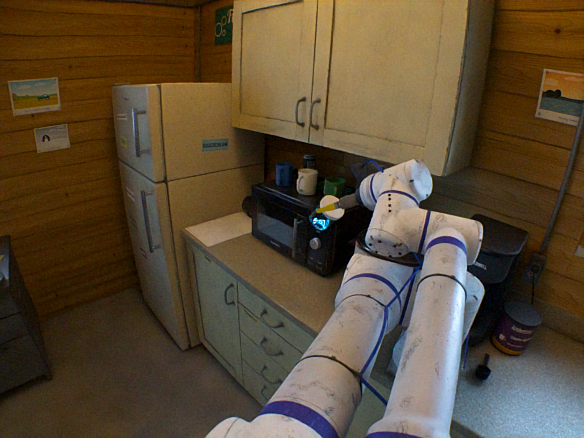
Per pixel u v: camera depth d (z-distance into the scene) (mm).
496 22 852
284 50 1178
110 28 1706
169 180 1454
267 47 1239
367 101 986
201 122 1473
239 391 1667
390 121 947
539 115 843
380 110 962
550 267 925
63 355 1694
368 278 700
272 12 1166
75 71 1654
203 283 1586
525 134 897
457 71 752
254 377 1444
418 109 872
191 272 1649
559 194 846
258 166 1830
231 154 1665
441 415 313
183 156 1465
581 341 861
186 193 1544
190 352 1902
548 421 616
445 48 755
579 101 743
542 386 718
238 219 1687
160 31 1952
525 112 877
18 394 1371
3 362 1256
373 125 995
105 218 2126
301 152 1661
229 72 1933
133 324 2069
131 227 1956
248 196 1676
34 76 1485
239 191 1789
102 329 1975
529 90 848
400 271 769
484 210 1065
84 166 1903
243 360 1477
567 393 686
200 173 1566
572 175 816
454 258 539
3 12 1274
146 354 1836
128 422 1377
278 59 1213
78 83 1695
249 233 1545
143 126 1353
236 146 1671
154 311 2110
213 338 1712
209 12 1933
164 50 2028
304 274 1243
